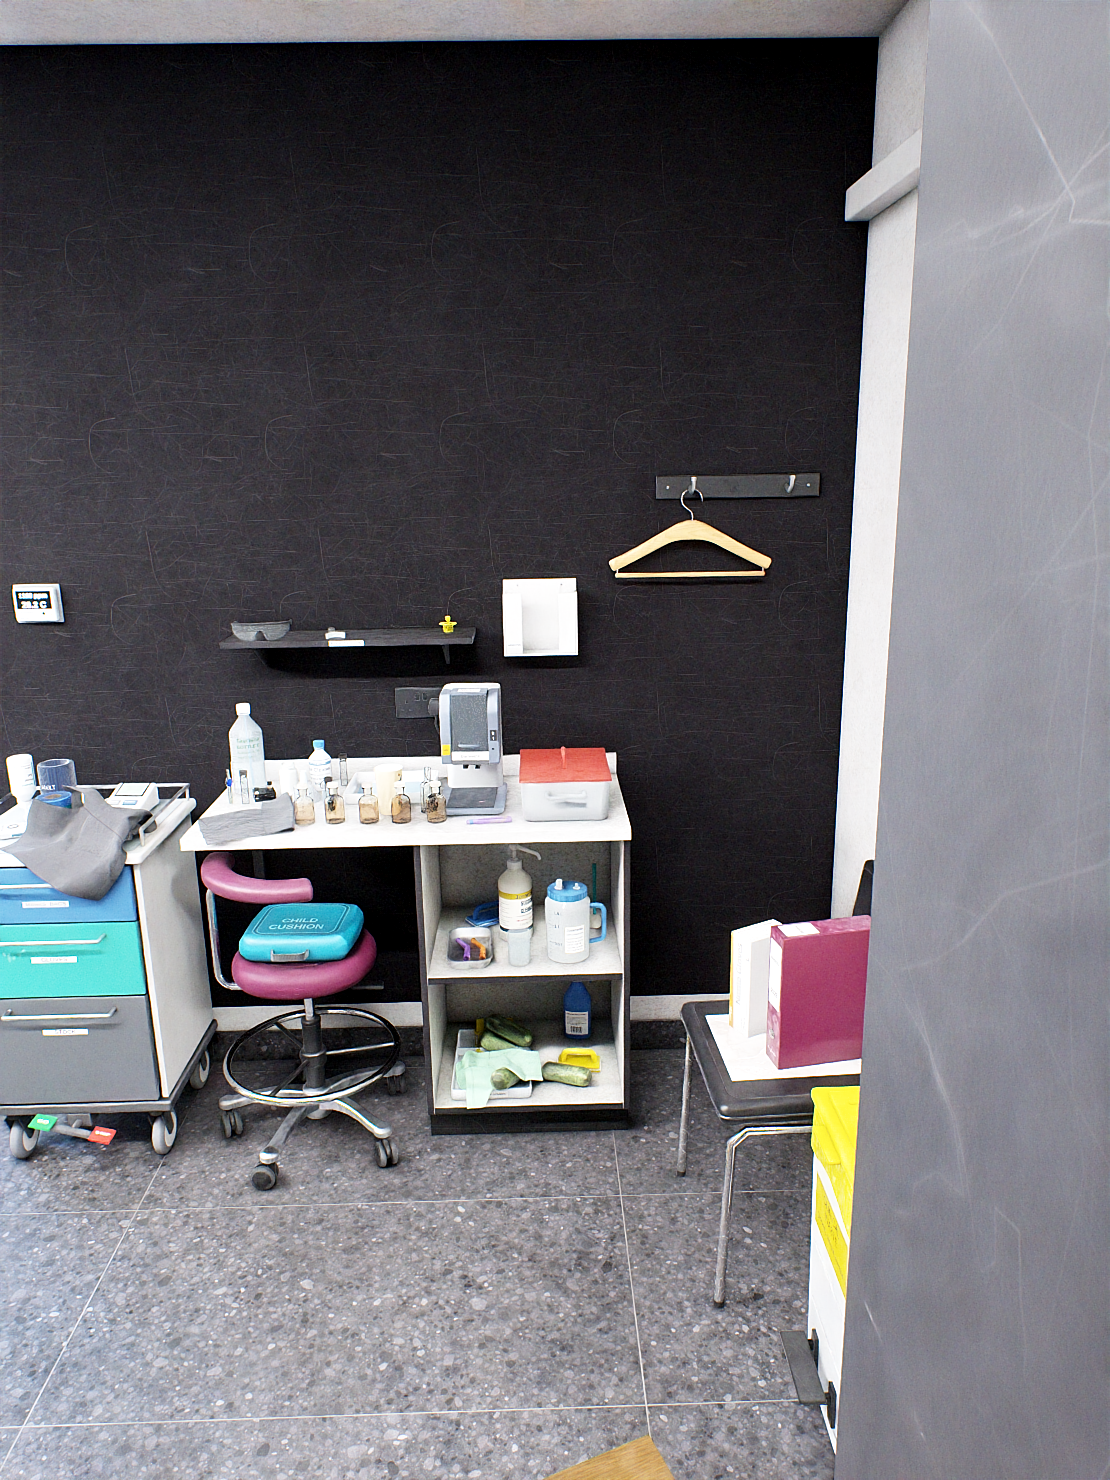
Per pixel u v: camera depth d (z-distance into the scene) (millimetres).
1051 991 62
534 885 3097
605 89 2582
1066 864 60
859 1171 98
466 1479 1895
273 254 2659
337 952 2638
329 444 2781
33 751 2976
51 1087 2682
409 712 2966
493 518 2841
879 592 2655
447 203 2639
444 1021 3119
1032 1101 65
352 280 2679
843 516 2863
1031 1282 66
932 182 75
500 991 3183
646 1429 1987
